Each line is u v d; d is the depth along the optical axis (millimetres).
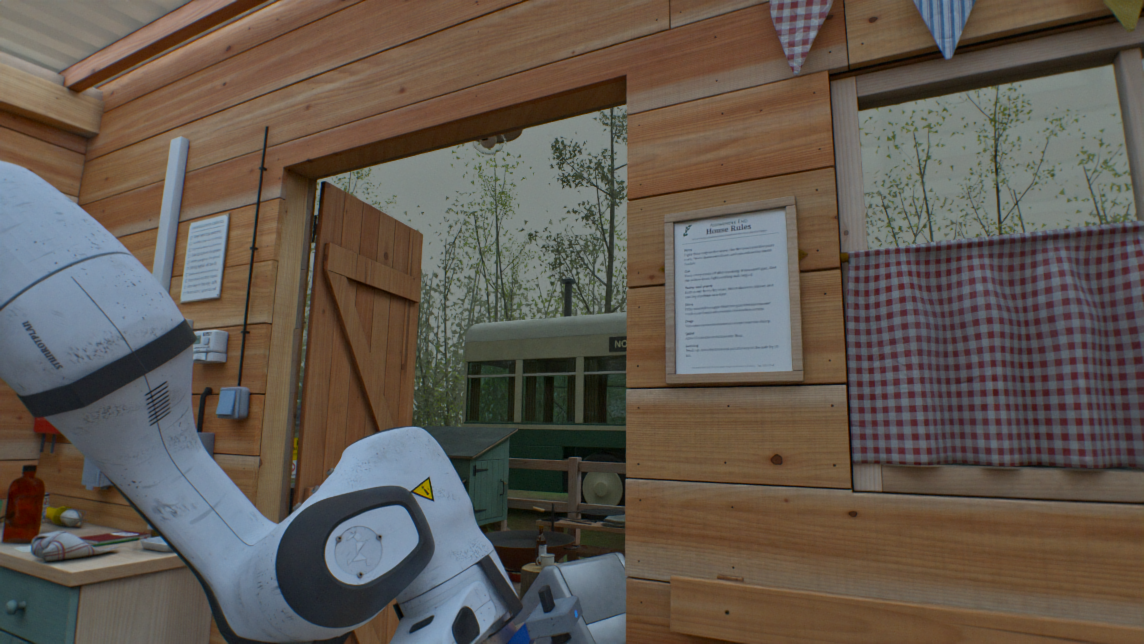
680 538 1094
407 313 2321
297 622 396
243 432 1682
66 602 1345
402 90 1601
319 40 1796
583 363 8283
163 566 1516
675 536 1098
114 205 2220
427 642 418
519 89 1421
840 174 1090
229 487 490
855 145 1085
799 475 1019
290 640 425
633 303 1207
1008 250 942
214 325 1817
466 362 9173
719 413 1096
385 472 473
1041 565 853
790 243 1069
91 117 2339
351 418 1995
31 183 388
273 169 1804
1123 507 821
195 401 1805
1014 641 824
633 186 1245
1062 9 943
